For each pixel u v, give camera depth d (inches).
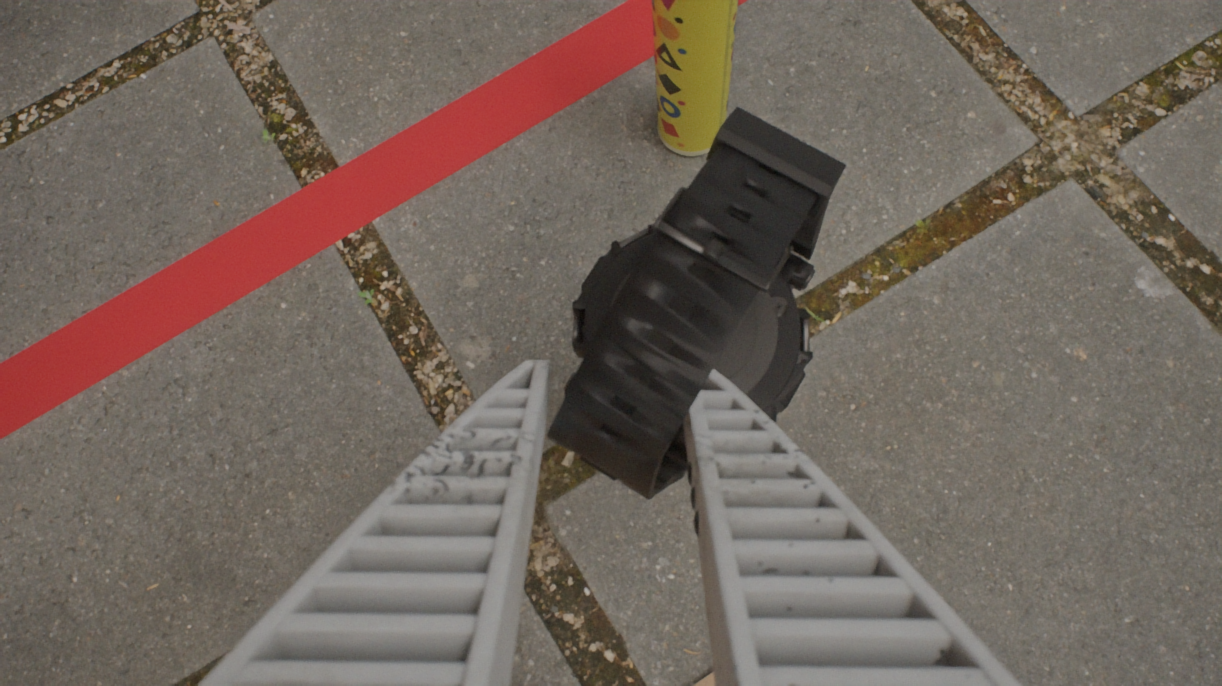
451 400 12.55
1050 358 12.05
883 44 13.76
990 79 13.43
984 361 12.11
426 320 12.95
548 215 13.32
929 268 12.58
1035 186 12.84
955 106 13.34
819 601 4.38
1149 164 12.80
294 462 12.45
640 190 13.32
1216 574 11.06
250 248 13.54
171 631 11.87
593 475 12.06
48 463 12.74
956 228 12.74
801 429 12.03
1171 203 12.59
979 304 12.36
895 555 4.63
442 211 13.48
